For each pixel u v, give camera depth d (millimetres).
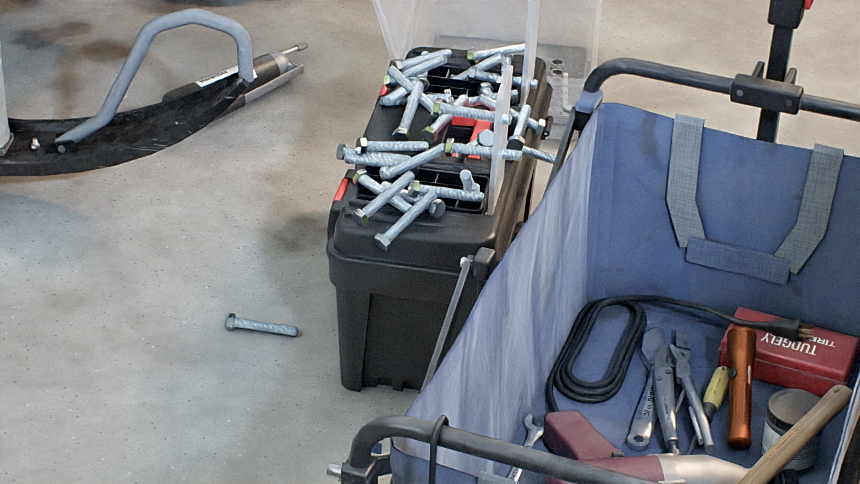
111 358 2841
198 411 2743
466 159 2771
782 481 2206
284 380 2811
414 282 2640
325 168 3319
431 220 2638
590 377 2449
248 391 2786
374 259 2636
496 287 2131
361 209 2664
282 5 3843
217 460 2654
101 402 2752
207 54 3656
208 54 3656
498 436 2274
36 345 2861
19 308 2939
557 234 2376
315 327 2925
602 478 1739
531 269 2289
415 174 2727
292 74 3540
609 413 2388
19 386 2777
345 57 3666
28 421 2710
